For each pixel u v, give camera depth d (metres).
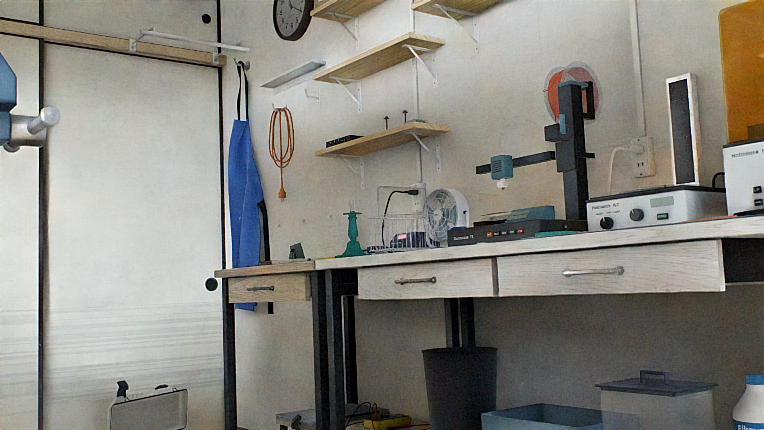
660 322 1.881
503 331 2.290
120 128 3.498
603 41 2.034
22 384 3.125
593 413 1.890
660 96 1.897
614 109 2.002
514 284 1.538
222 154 3.783
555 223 1.731
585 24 2.082
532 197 2.214
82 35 3.386
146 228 3.523
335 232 3.003
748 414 1.404
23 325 3.149
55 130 3.329
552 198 2.156
